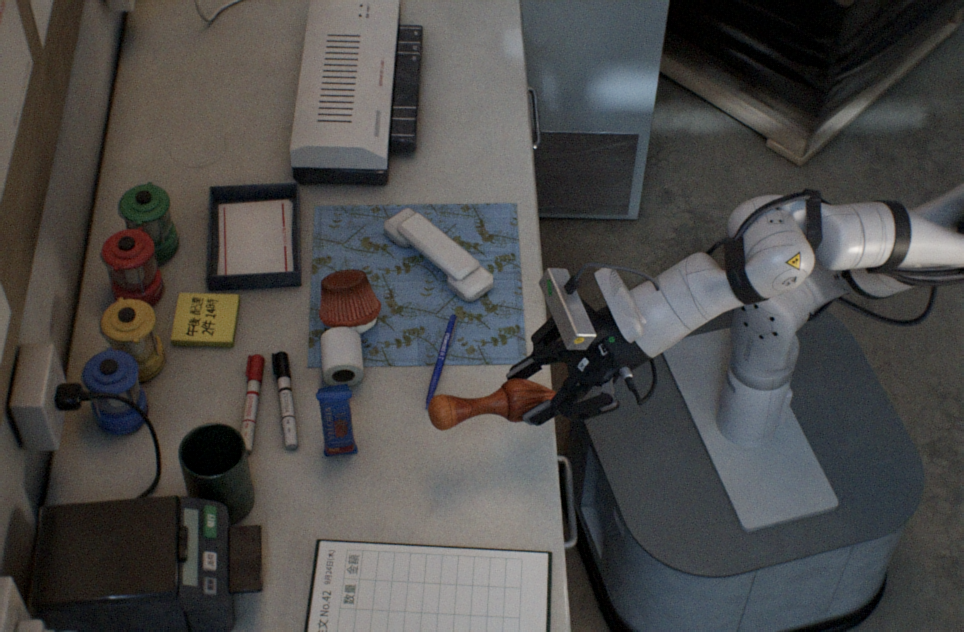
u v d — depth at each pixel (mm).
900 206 1633
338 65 2050
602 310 1645
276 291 1900
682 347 2380
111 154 2042
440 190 2015
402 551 1660
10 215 1544
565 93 2701
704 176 3044
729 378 2190
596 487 2416
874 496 2229
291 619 1618
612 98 2708
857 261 1615
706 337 2394
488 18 2234
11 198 1549
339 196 2004
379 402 1798
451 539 1684
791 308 2022
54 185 1795
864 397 2340
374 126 1991
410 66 2115
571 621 2421
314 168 1986
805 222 1620
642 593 2260
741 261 1572
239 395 1799
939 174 3062
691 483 2235
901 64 3236
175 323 1850
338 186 2015
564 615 1629
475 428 1778
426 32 2211
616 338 1620
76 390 1615
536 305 1896
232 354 1837
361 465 1742
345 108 1999
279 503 1708
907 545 2523
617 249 2917
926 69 3258
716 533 2183
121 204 1870
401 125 2041
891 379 2737
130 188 2004
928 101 3196
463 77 2153
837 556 2203
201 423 1773
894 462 2267
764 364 2105
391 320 1874
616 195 2902
